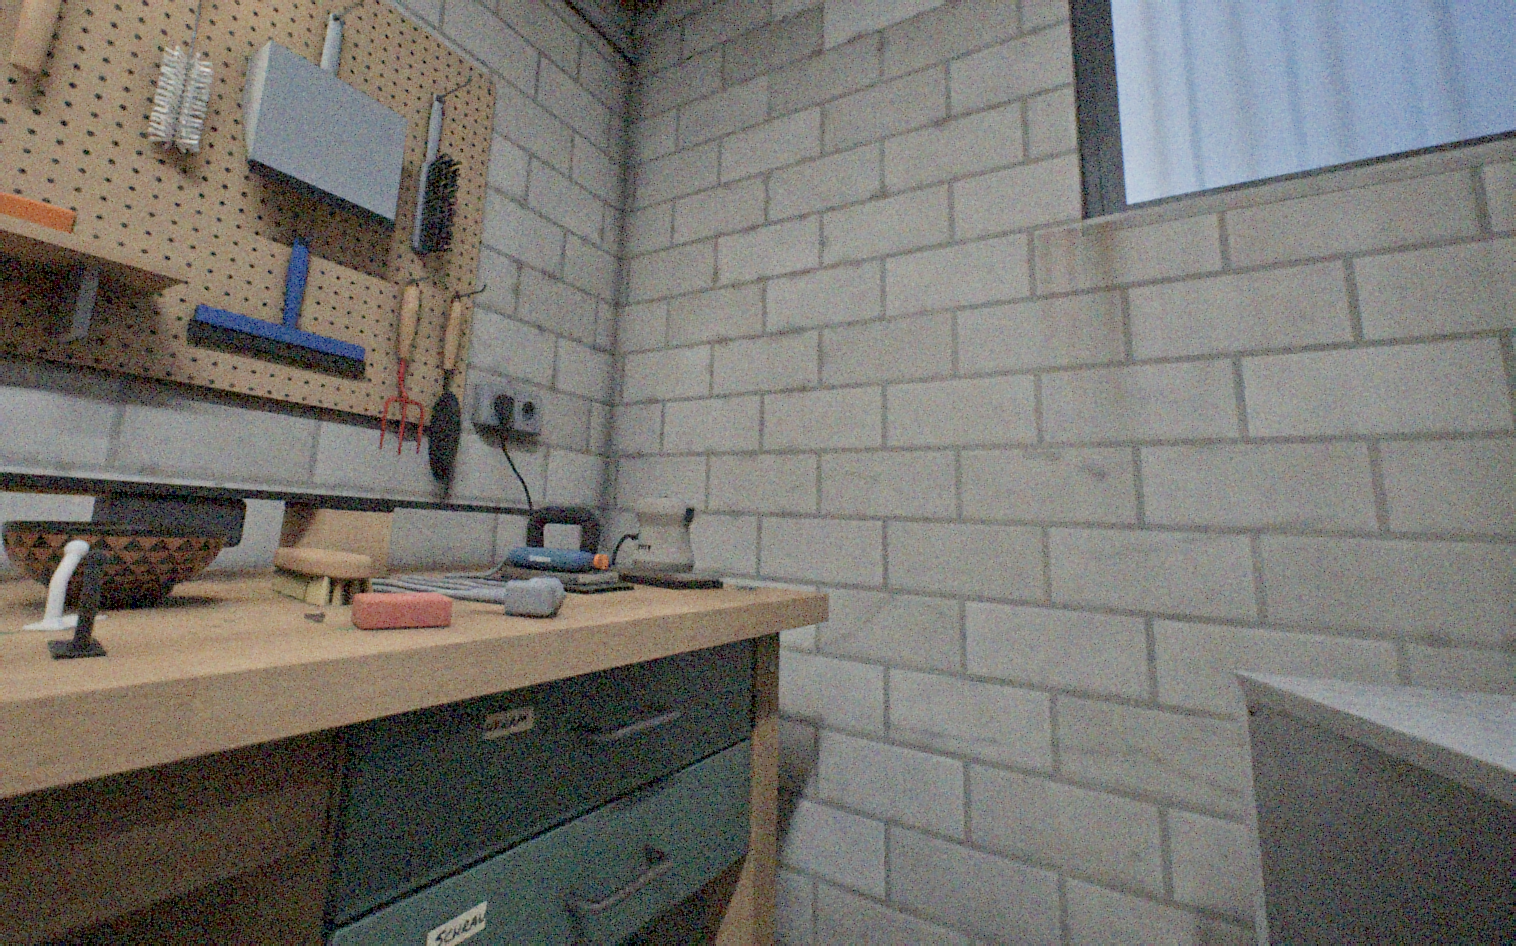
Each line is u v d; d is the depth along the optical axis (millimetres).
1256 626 905
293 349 990
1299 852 551
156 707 320
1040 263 1136
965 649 1101
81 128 815
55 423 794
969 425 1157
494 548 1315
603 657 581
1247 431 945
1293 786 558
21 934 335
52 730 290
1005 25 1240
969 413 1160
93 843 360
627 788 687
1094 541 1025
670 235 1618
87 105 821
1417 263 876
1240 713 635
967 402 1165
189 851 395
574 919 616
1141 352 1032
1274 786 583
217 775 409
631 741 697
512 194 1412
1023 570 1073
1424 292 868
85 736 298
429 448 1155
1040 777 1013
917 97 1315
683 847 760
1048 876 987
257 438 975
